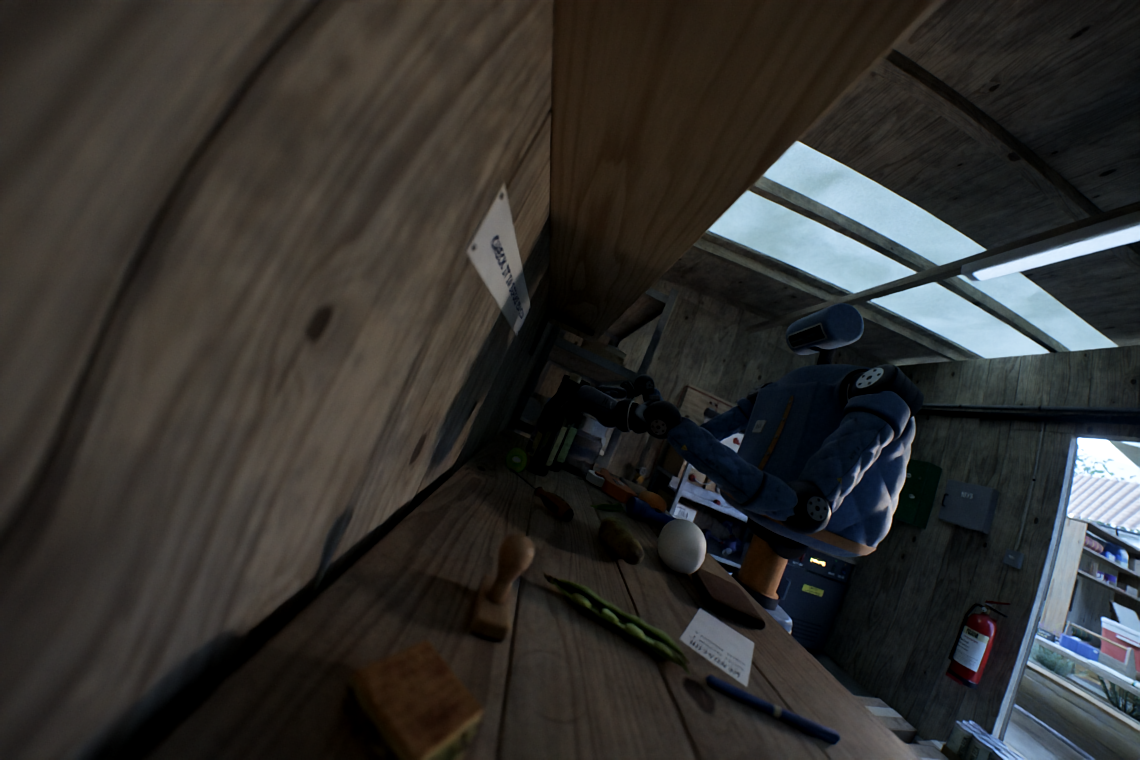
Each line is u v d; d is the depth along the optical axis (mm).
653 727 212
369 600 220
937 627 1665
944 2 621
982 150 916
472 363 423
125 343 65
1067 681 1962
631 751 186
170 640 101
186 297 77
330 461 187
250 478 127
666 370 2595
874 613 2055
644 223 396
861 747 244
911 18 126
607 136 290
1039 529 1412
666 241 413
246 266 92
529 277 537
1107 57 578
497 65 174
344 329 153
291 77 78
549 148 334
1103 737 1775
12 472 50
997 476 1721
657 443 2531
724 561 2012
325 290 131
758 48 173
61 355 52
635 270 529
